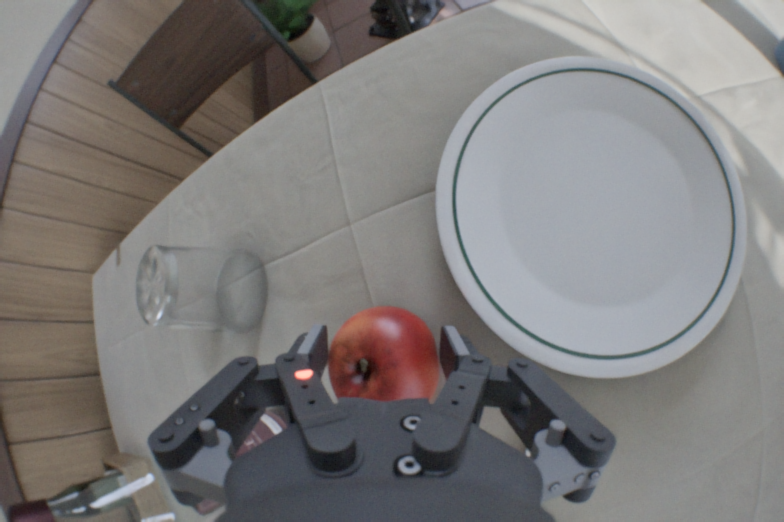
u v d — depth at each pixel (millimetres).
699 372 133
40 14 223
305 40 1120
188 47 411
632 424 144
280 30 1077
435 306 193
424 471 63
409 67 222
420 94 216
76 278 391
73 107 403
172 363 276
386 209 212
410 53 224
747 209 130
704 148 128
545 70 162
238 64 485
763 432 103
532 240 165
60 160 377
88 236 437
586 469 66
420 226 202
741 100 132
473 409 81
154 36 358
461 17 214
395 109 220
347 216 221
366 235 214
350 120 232
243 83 1174
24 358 236
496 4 206
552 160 166
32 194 305
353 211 220
